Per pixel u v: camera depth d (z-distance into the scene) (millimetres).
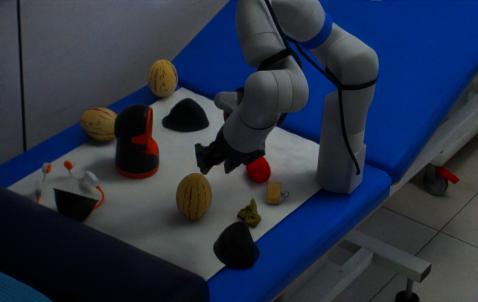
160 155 2429
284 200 2329
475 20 2765
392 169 2477
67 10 2510
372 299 3129
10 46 2389
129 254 1962
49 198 2246
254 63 1845
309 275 2907
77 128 2496
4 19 2344
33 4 2406
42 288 1934
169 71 2597
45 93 2543
